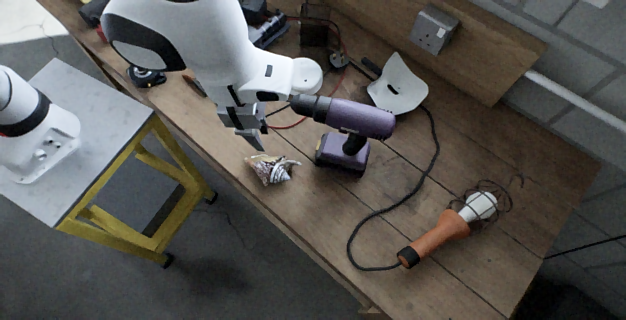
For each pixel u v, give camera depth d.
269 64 0.470
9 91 0.718
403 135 0.850
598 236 0.999
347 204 0.777
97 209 1.468
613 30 0.624
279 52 0.959
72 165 0.883
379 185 0.796
